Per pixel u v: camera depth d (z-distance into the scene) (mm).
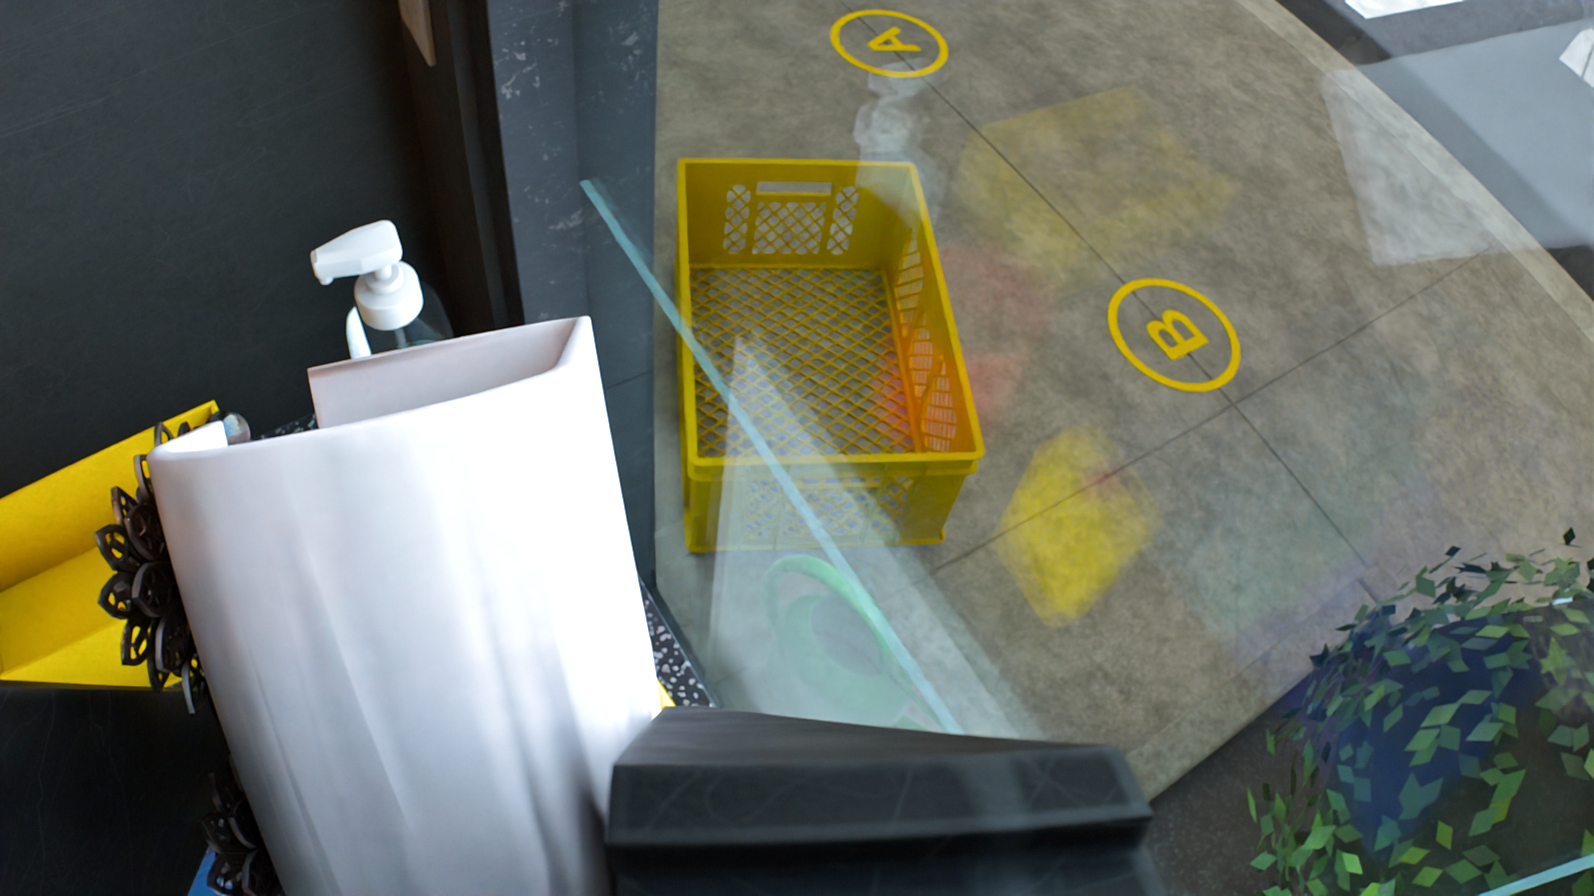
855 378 1796
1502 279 2234
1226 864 942
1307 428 1864
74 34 521
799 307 1878
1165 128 2334
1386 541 1738
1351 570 1694
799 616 1347
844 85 2265
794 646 1339
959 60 2376
